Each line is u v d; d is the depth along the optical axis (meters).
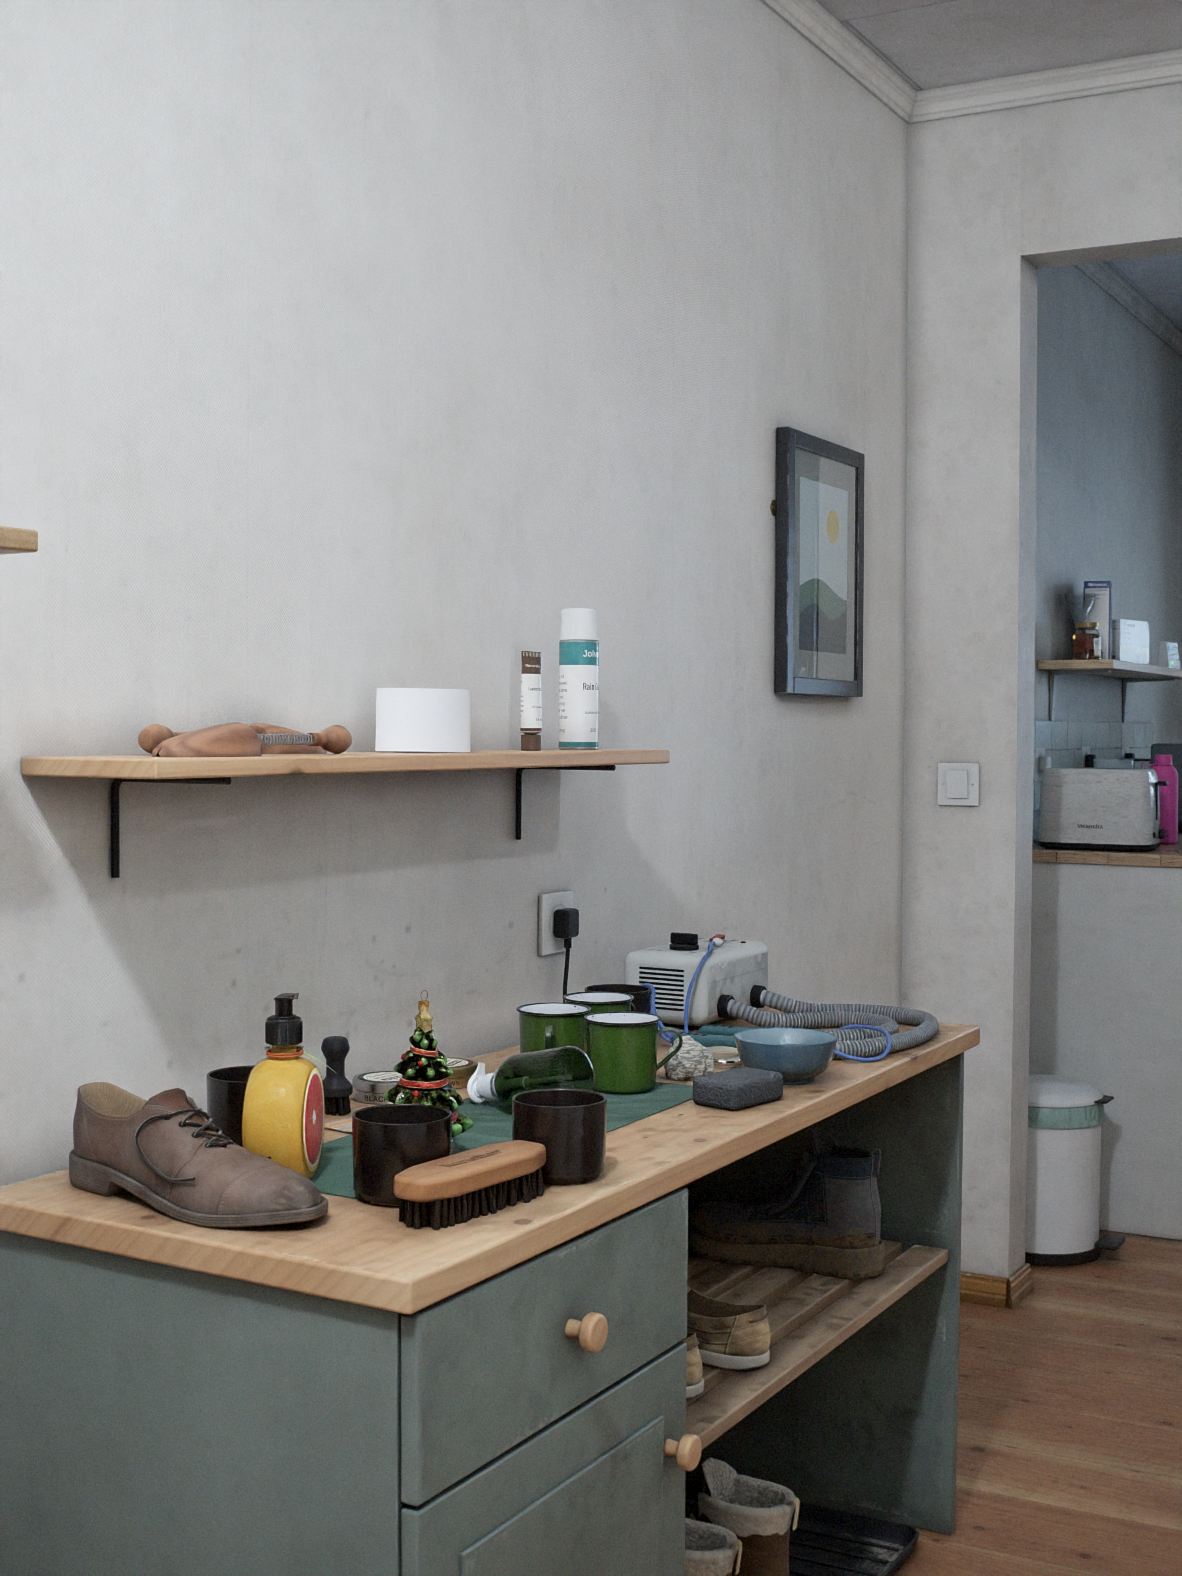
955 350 3.673
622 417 2.683
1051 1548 2.563
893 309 3.651
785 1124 1.999
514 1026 2.456
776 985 3.209
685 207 2.847
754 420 3.084
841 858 3.461
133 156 1.800
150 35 1.816
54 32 1.704
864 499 3.530
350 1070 2.142
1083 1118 3.937
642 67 2.716
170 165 1.846
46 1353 1.594
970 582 3.670
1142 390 5.522
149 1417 1.535
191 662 1.892
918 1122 2.619
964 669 3.680
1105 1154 4.215
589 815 2.621
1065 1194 3.937
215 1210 1.525
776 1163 2.731
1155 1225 4.160
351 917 2.138
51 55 1.702
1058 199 3.561
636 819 2.745
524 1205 1.606
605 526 2.645
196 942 1.907
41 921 1.718
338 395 2.096
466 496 2.330
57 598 1.728
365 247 2.134
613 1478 1.668
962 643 3.681
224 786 1.940
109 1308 1.555
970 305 3.655
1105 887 4.202
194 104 1.874
